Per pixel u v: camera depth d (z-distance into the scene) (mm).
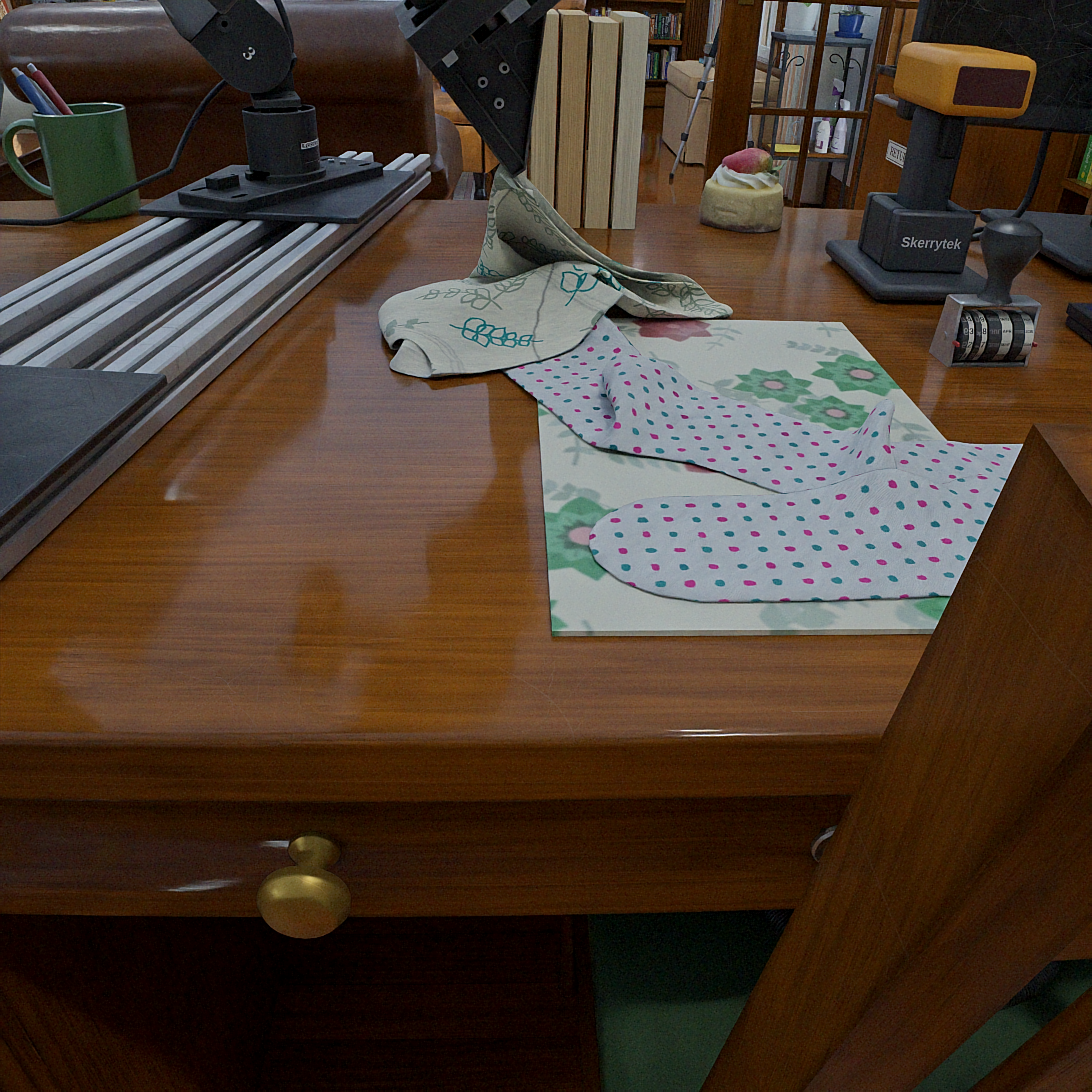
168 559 367
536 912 373
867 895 168
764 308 651
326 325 599
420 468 437
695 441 457
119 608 339
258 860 348
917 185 667
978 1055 496
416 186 920
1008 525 121
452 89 502
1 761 286
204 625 332
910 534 387
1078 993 527
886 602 350
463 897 365
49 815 331
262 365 540
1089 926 159
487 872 357
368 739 288
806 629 335
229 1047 808
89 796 297
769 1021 230
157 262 676
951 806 136
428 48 445
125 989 587
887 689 312
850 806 178
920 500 401
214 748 286
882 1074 196
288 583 356
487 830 342
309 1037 946
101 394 414
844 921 180
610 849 351
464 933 1058
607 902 370
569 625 334
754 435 465
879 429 425
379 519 397
